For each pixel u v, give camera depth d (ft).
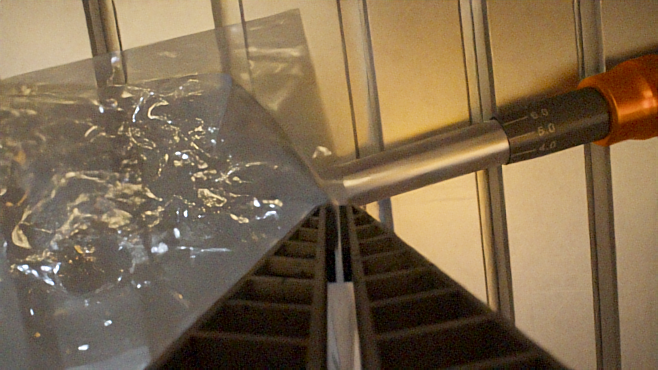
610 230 0.614
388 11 0.557
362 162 0.525
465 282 0.604
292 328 0.236
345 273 0.339
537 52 0.575
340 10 0.557
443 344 0.207
